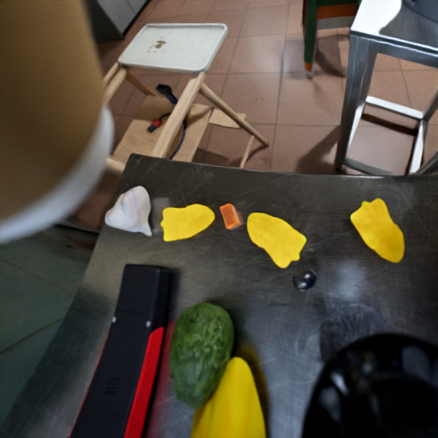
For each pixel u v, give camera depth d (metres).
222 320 0.186
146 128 0.914
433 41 0.412
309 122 1.377
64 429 0.193
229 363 0.176
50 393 0.207
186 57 0.833
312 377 0.171
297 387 0.170
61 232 0.674
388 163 1.114
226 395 0.158
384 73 1.464
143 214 0.286
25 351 0.215
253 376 0.178
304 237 0.249
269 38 1.923
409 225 0.232
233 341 0.184
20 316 0.236
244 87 1.657
